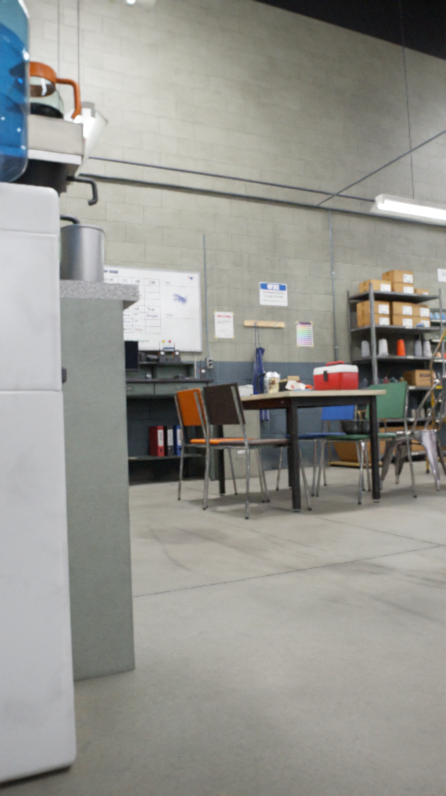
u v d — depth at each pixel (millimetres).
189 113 6563
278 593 1985
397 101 7878
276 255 6953
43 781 951
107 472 1393
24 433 960
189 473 6301
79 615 1350
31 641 949
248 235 6808
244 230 6789
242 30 6906
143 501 4463
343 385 3940
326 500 4166
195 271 6507
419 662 1375
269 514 3649
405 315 7274
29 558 954
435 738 1040
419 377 7296
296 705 1193
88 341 1389
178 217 6451
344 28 7560
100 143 6117
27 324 970
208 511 3860
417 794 882
